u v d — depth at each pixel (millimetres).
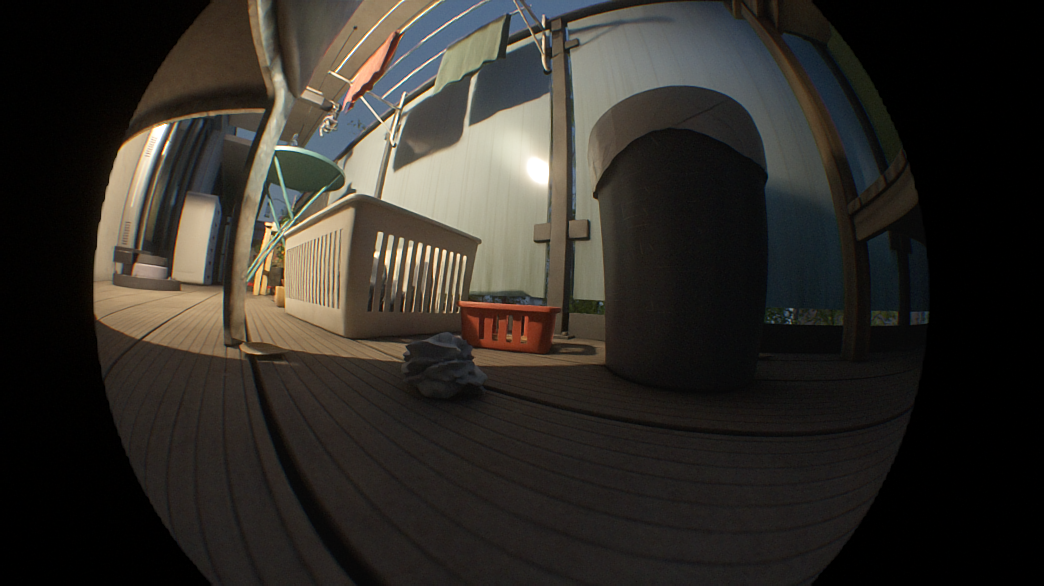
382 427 109
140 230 332
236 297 175
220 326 227
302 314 420
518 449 105
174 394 56
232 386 98
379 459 83
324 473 65
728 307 165
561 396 180
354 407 124
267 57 107
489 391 183
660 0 417
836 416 71
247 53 97
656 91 175
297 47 133
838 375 136
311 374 159
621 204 227
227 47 71
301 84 188
